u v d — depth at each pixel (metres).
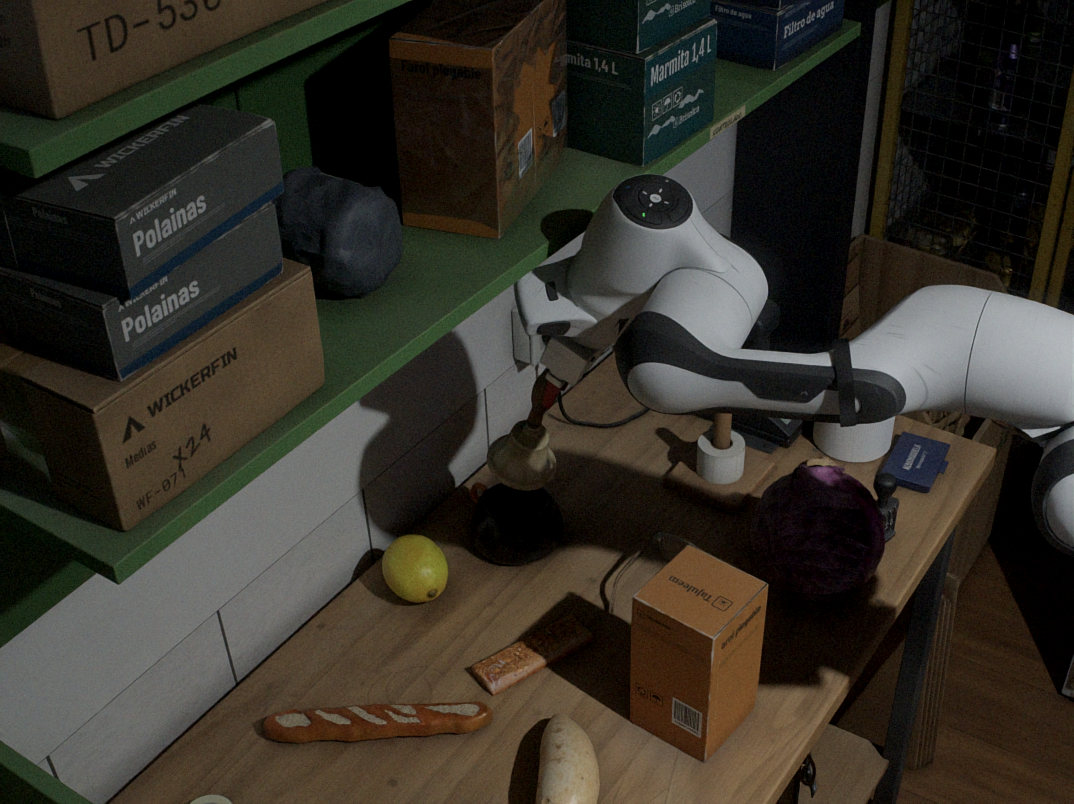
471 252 1.254
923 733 2.436
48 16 0.690
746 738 1.473
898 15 2.635
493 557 1.663
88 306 0.853
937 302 1.155
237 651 1.509
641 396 1.210
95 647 1.298
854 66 2.048
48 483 0.947
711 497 1.774
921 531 1.757
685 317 1.191
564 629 1.578
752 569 1.689
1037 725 2.636
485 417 1.827
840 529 1.545
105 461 0.887
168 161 0.882
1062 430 1.147
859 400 1.156
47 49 0.698
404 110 1.214
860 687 2.410
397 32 1.184
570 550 1.704
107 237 0.828
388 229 1.166
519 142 1.272
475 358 1.755
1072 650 2.802
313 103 1.307
